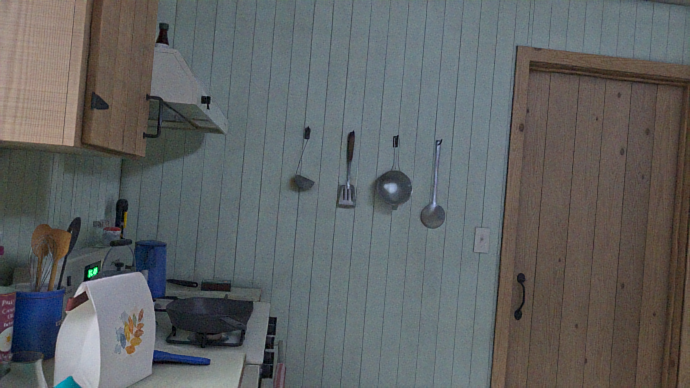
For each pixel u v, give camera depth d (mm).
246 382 1432
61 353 1061
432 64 2456
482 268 2478
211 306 1725
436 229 2455
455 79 2467
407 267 2439
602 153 2631
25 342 1216
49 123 959
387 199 2410
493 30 2488
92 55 994
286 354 2378
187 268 2333
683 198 2626
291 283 2384
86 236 1960
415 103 2447
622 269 2640
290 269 2382
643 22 2570
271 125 2375
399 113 2438
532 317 2588
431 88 2455
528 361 2586
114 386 1086
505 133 2492
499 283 2470
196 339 1572
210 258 2344
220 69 2352
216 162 2348
